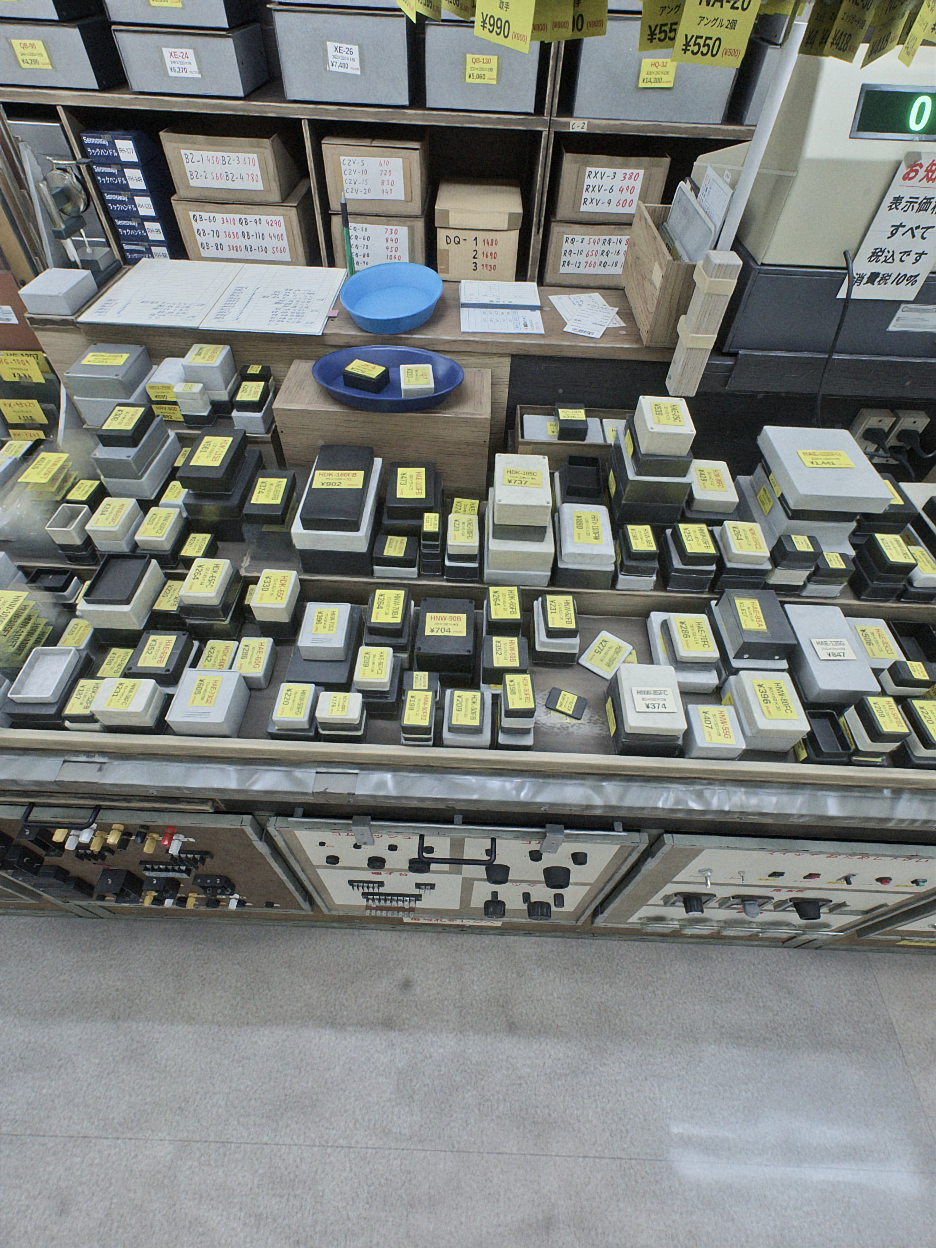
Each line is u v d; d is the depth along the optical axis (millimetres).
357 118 1230
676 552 769
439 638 702
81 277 882
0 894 1039
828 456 770
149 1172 988
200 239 1421
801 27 581
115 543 754
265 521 764
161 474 831
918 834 715
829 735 677
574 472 861
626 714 641
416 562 783
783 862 763
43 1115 1030
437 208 1356
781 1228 971
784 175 680
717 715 667
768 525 816
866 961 1229
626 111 1221
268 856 803
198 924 1231
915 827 676
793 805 664
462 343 867
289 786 659
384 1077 1079
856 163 649
